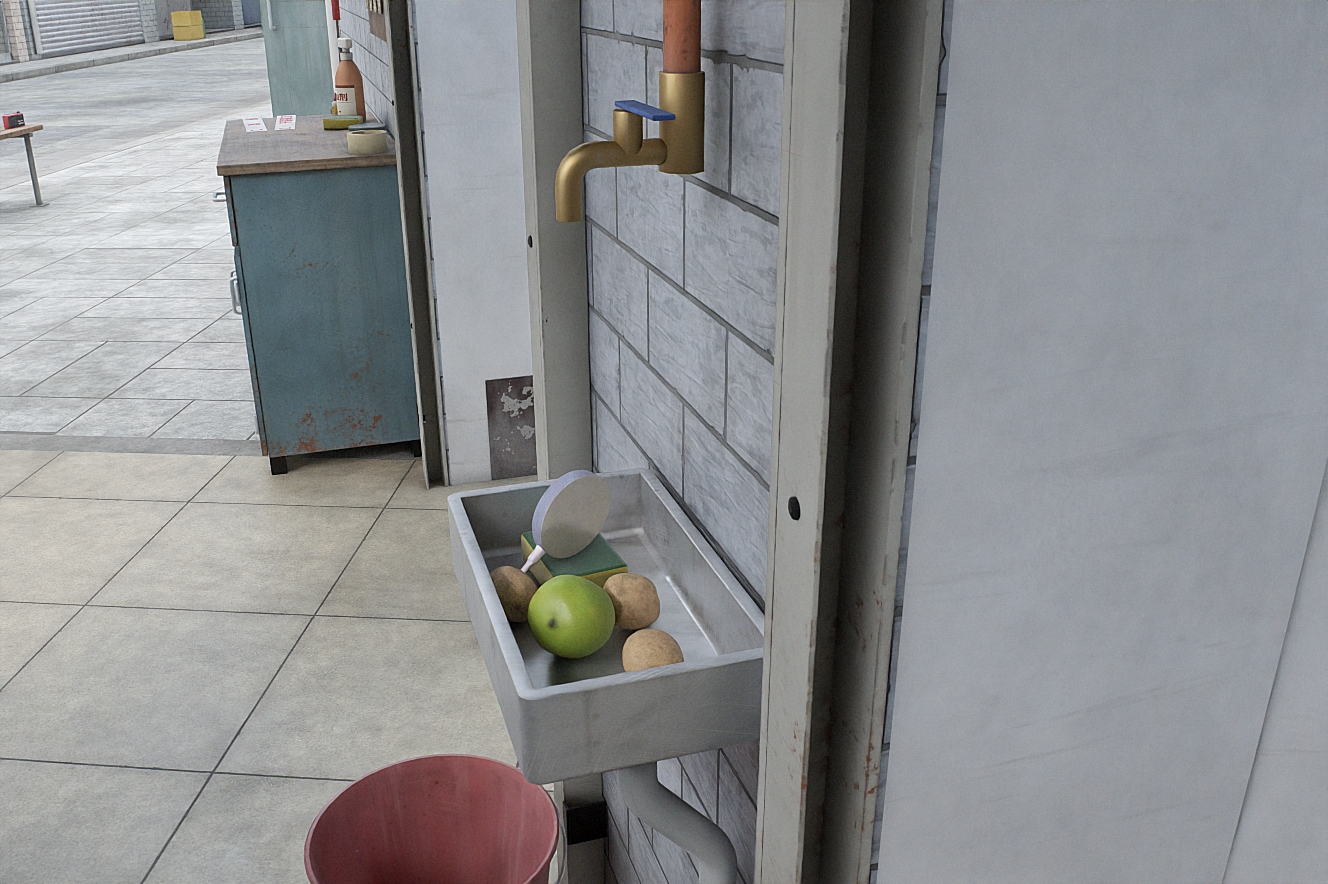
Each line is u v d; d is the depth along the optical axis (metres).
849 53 0.593
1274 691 0.821
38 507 2.815
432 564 2.542
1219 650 0.779
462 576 1.009
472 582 0.942
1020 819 0.779
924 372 0.621
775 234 0.768
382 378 2.983
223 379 3.680
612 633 0.957
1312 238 0.671
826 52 0.548
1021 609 0.707
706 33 0.842
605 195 1.162
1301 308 0.689
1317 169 0.654
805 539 0.646
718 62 0.826
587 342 1.299
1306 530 0.763
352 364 2.945
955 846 0.769
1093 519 0.698
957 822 0.760
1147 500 0.706
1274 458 0.728
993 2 0.555
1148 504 0.708
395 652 2.218
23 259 5.248
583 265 1.265
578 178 0.812
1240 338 0.682
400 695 2.088
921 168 0.569
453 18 2.517
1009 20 0.561
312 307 2.861
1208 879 0.876
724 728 0.825
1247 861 0.881
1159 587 0.738
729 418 0.897
